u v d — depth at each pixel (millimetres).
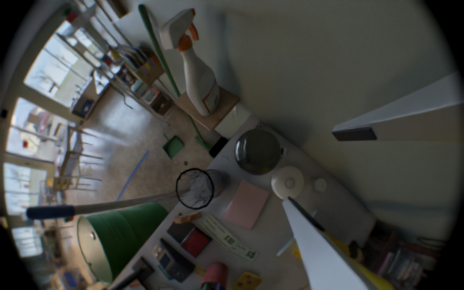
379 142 114
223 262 281
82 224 379
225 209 336
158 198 393
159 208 1141
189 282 257
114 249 392
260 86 260
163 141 1455
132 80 997
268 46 155
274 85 226
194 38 185
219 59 265
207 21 169
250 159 226
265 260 270
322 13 63
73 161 1695
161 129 1511
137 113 1674
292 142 368
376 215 219
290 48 133
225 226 320
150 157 1414
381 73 60
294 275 233
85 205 127
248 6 107
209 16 155
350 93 115
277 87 225
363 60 69
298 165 347
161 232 326
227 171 368
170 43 135
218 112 361
